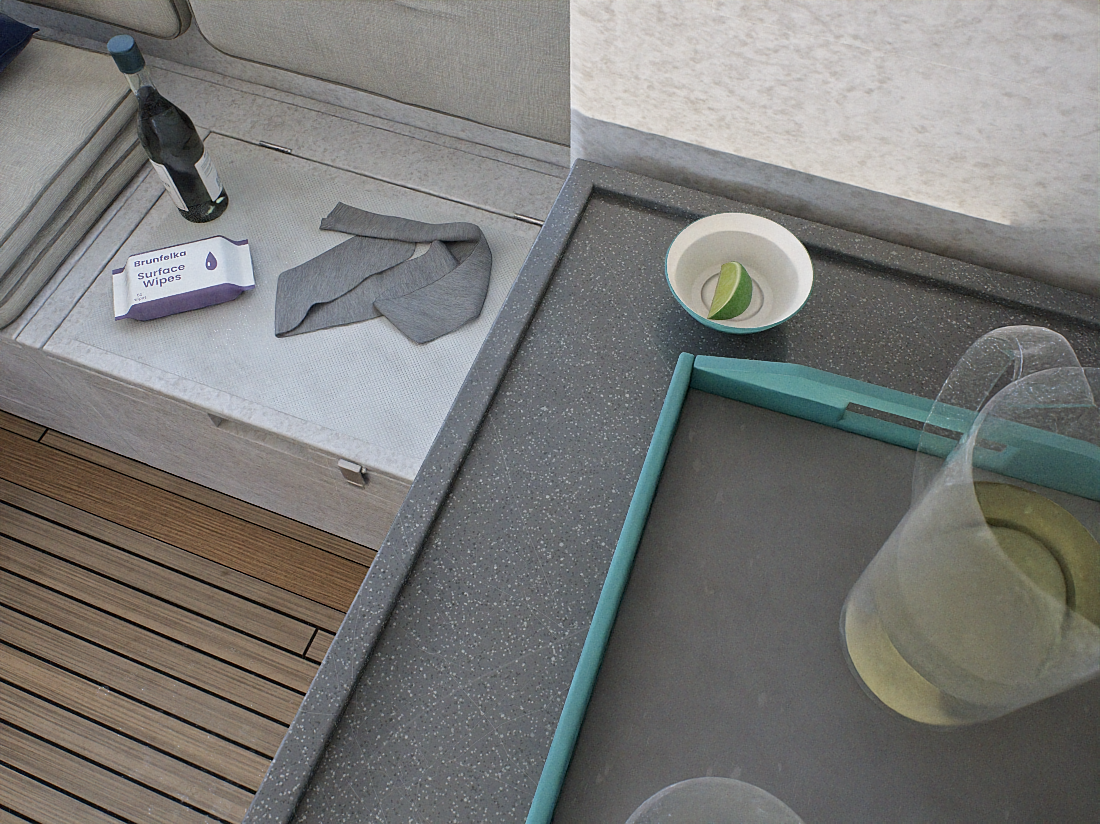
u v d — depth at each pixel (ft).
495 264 4.226
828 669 1.584
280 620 4.753
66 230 4.219
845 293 2.012
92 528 5.031
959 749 1.515
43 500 5.121
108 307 4.150
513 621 1.664
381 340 4.030
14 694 4.593
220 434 4.116
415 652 1.640
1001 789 1.483
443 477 1.778
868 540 1.699
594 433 1.852
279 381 3.935
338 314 4.089
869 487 1.752
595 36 1.958
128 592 4.845
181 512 5.068
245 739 4.463
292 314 4.059
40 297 4.190
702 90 1.973
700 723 1.544
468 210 4.397
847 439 1.804
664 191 2.132
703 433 1.817
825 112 1.904
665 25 1.870
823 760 1.511
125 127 4.467
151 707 4.548
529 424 1.866
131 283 4.019
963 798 1.478
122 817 4.300
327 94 4.732
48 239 4.160
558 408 1.883
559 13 3.517
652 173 2.240
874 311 1.987
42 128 4.182
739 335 1.963
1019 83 1.692
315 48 4.143
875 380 1.901
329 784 1.533
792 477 1.766
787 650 1.601
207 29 4.333
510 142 4.524
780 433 1.814
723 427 1.823
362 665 1.607
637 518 1.650
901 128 1.868
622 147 2.203
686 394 1.867
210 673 4.625
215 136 4.678
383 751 1.557
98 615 4.787
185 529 5.017
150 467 5.210
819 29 1.724
